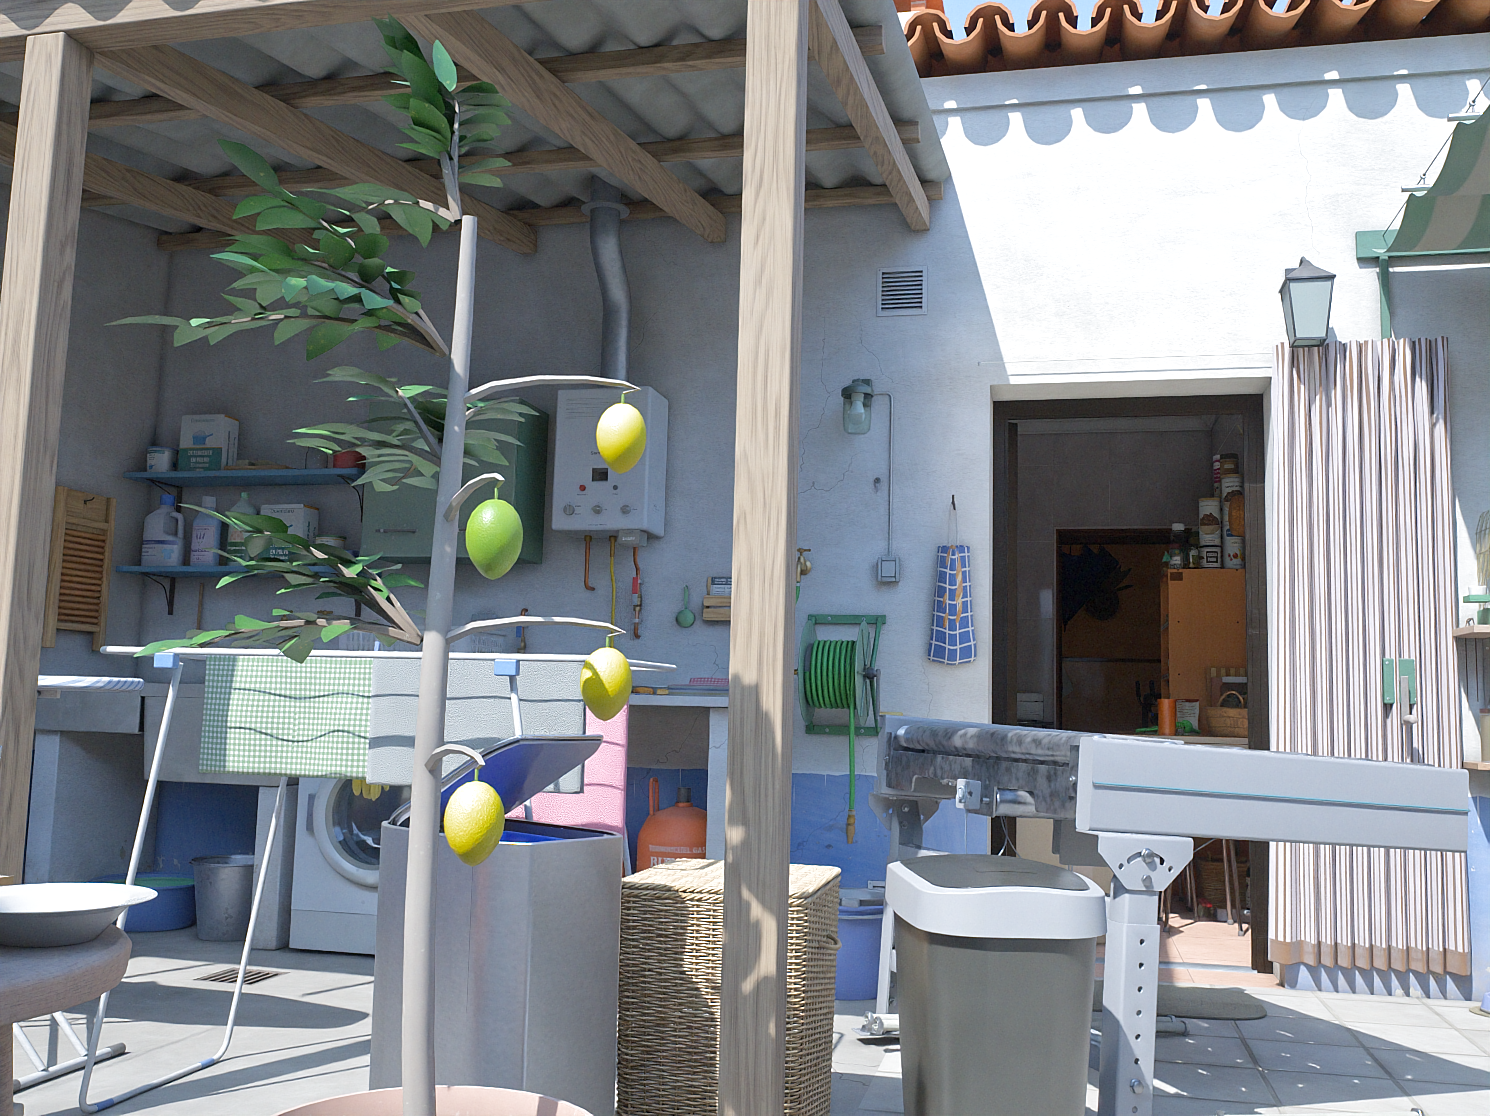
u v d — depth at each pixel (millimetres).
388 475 1656
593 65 3125
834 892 2559
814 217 4646
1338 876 3977
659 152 3912
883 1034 3224
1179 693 6138
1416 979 3920
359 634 4486
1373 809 2571
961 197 4530
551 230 4880
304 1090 2726
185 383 5174
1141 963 2385
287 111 3299
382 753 2531
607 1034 2051
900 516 4449
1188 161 4364
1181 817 2430
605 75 3144
